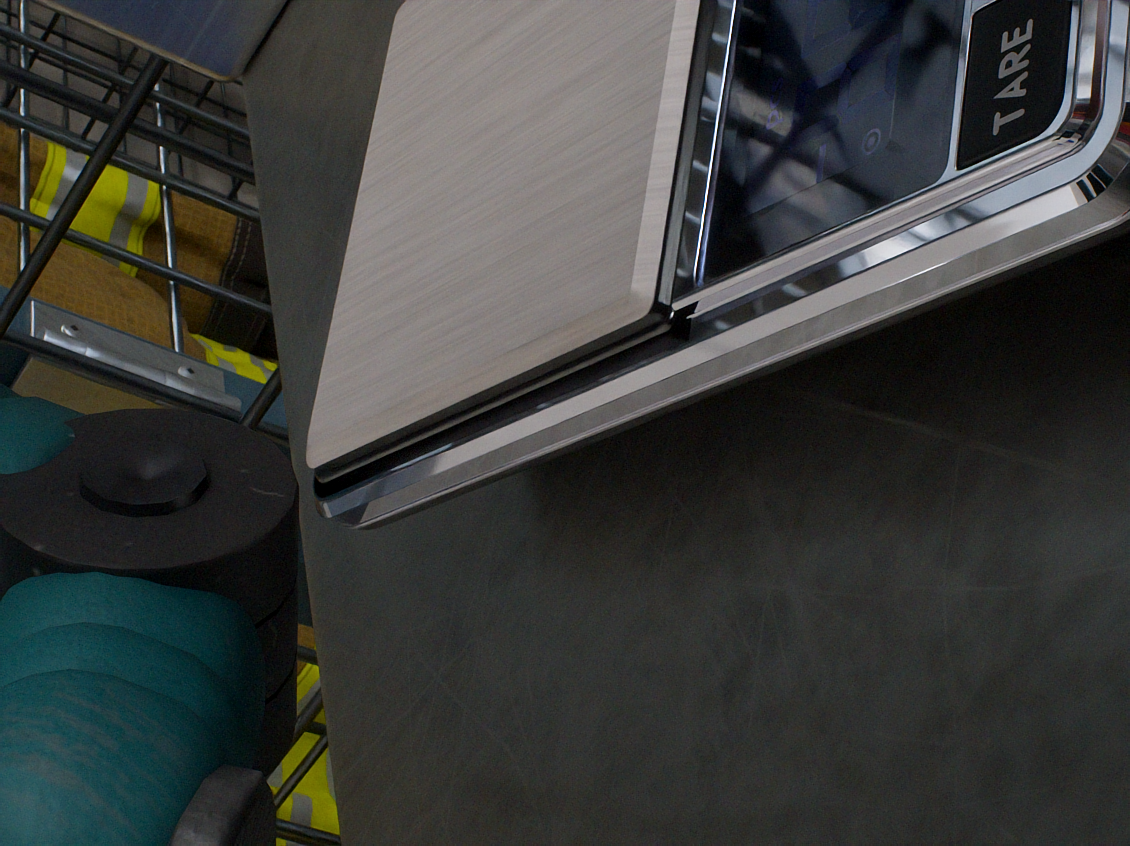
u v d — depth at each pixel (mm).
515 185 206
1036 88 149
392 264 223
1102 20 148
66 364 423
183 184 766
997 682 162
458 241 212
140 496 92
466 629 230
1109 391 162
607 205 190
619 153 191
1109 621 155
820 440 190
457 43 227
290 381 289
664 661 198
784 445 194
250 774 84
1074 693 155
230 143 1997
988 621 165
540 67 209
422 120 228
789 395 196
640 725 198
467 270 208
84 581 88
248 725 90
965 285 158
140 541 90
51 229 400
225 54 339
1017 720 159
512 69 214
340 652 252
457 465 206
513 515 229
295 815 1075
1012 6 154
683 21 190
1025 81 150
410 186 225
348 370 223
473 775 219
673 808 190
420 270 217
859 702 174
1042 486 165
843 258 164
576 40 205
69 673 84
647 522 208
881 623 175
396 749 234
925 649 170
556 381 193
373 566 252
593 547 214
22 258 692
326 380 227
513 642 221
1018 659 161
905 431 181
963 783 162
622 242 186
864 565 179
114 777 80
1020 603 163
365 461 219
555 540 221
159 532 91
